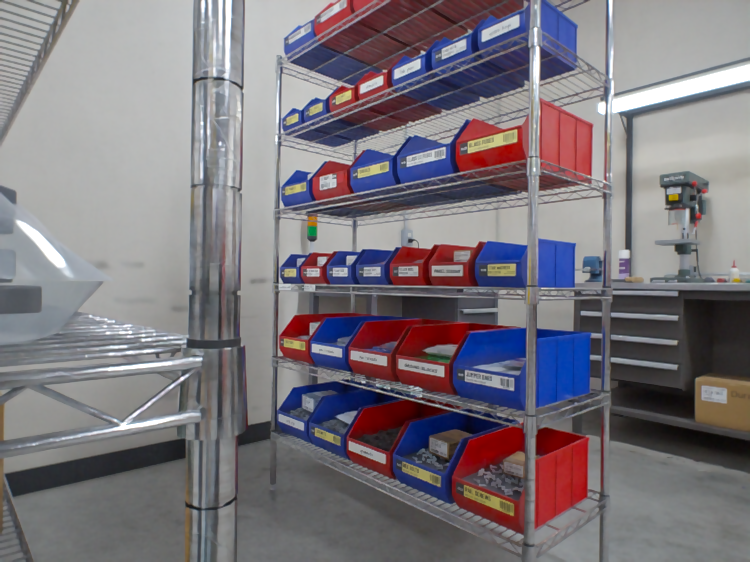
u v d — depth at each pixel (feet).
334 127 6.369
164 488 6.786
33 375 0.594
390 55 6.526
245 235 8.676
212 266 0.764
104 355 0.753
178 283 7.894
